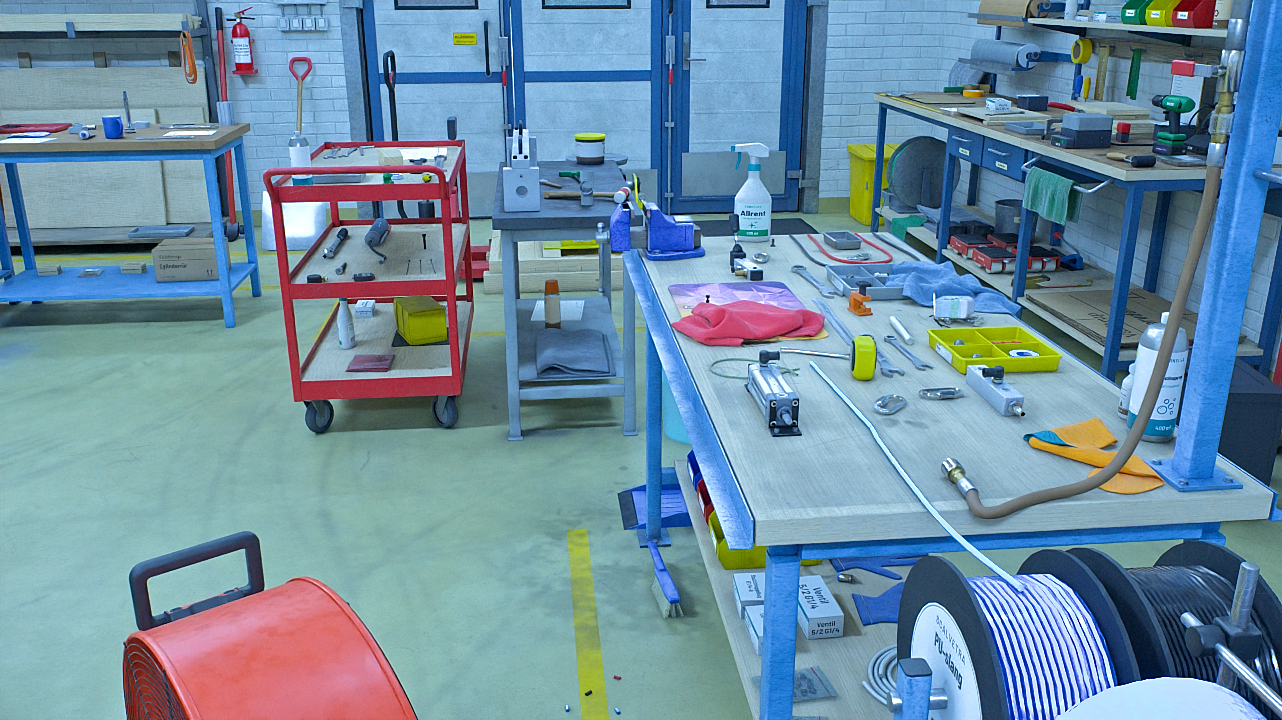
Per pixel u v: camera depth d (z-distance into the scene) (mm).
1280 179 1262
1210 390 1402
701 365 1898
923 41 7223
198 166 6771
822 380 1824
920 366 1875
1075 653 1044
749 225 2791
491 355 4645
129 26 6318
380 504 3310
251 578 1587
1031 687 1028
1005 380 1822
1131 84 4799
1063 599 1095
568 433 3832
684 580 2882
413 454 3663
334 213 4535
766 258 2609
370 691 1298
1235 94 4267
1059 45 5660
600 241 2651
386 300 4707
